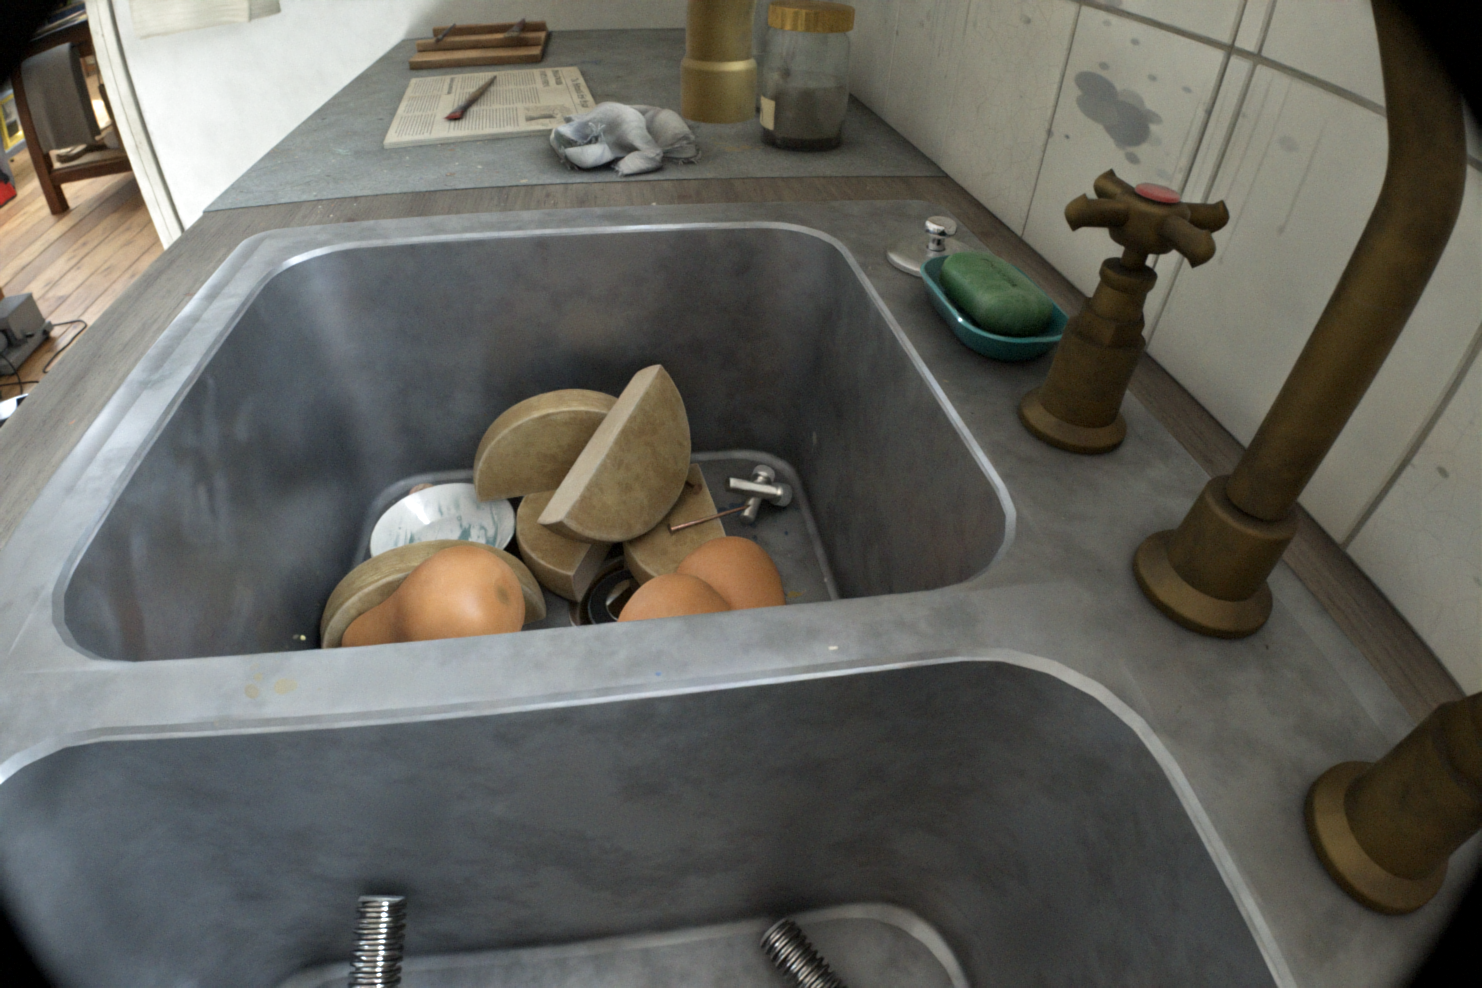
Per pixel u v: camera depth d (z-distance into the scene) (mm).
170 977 246
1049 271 454
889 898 341
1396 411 239
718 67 212
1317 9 240
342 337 485
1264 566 221
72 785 199
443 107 708
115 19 963
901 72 655
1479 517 209
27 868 189
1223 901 176
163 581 298
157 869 233
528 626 468
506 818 249
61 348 2080
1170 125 337
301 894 268
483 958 320
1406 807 155
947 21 553
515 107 704
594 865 281
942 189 564
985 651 230
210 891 253
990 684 238
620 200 523
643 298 512
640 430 479
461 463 574
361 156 601
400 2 1044
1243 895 172
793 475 587
